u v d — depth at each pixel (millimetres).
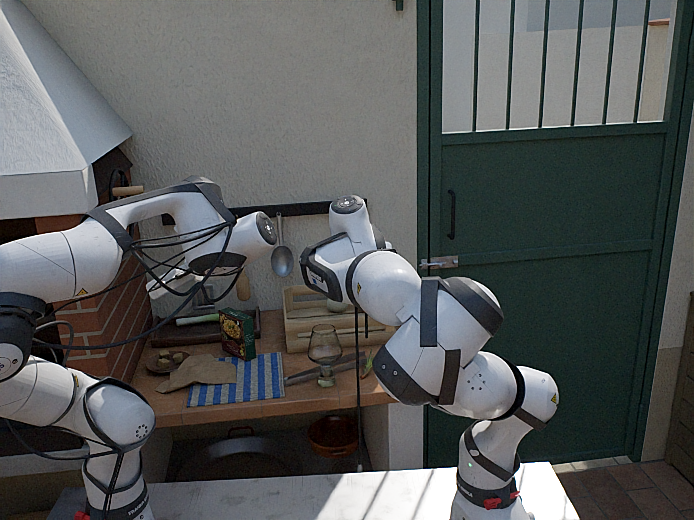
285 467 2117
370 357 1749
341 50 1925
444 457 2516
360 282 988
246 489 1448
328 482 1460
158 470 2000
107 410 1107
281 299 2173
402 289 931
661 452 2641
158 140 1941
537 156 2144
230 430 2243
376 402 1638
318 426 2283
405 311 932
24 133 1348
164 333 2005
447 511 1354
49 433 1547
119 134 1766
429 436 2452
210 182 1136
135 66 1861
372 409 1987
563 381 2471
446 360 885
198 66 1885
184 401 1623
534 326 2368
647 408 2551
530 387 1132
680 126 2160
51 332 1986
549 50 4661
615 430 2590
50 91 1487
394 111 2009
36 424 1055
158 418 1568
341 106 1981
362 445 2222
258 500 1411
